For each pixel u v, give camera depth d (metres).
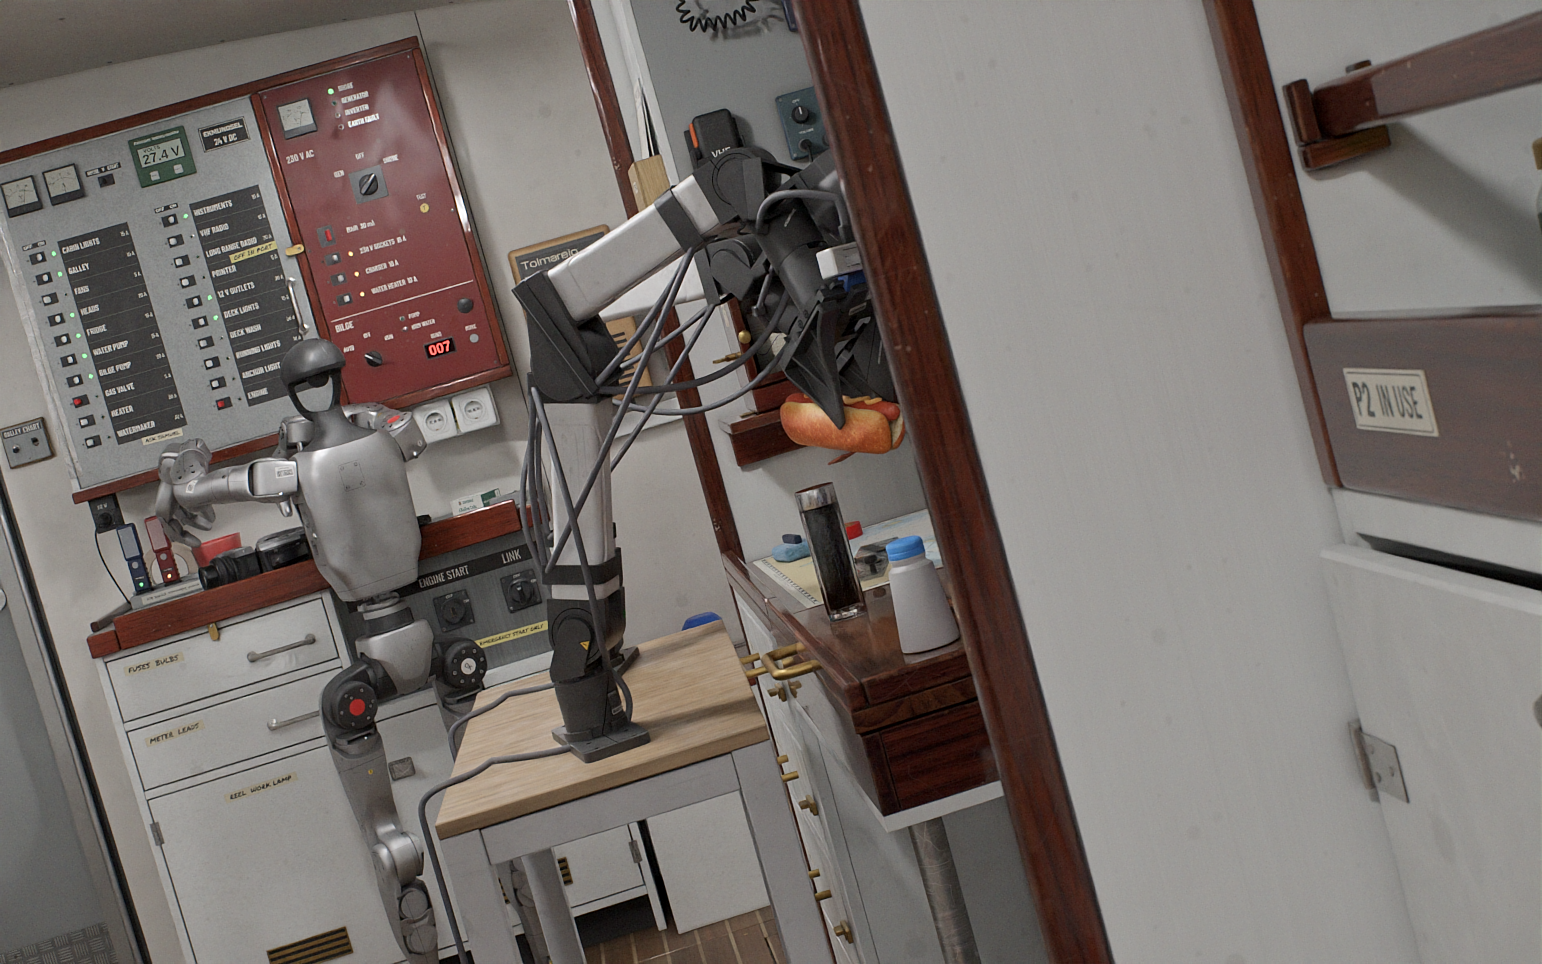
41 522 4.689
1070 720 1.222
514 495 4.441
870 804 2.088
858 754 2.067
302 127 4.514
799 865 2.075
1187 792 1.232
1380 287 1.197
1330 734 1.239
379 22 4.701
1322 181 1.190
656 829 4.361
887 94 1.191
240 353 4.541
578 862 4.418
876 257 1.196
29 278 4.488
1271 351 1.222
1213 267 1.216
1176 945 1.236
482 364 4.594
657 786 2.062
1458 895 1.143
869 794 2.070
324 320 4.552
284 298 4.544
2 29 4.007
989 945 2.763
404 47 4.531
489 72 4.731
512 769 2.205
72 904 4.846
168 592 4.467
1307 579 1.232
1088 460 1.215
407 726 4.366
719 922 4.381
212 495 4.052
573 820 2.059
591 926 4.479
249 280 4.534
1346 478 1.180
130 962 4.768
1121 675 1.224
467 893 2.054
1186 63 1.207
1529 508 0.964
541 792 2.053
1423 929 1.213
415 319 4.574
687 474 4.828
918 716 2.010
